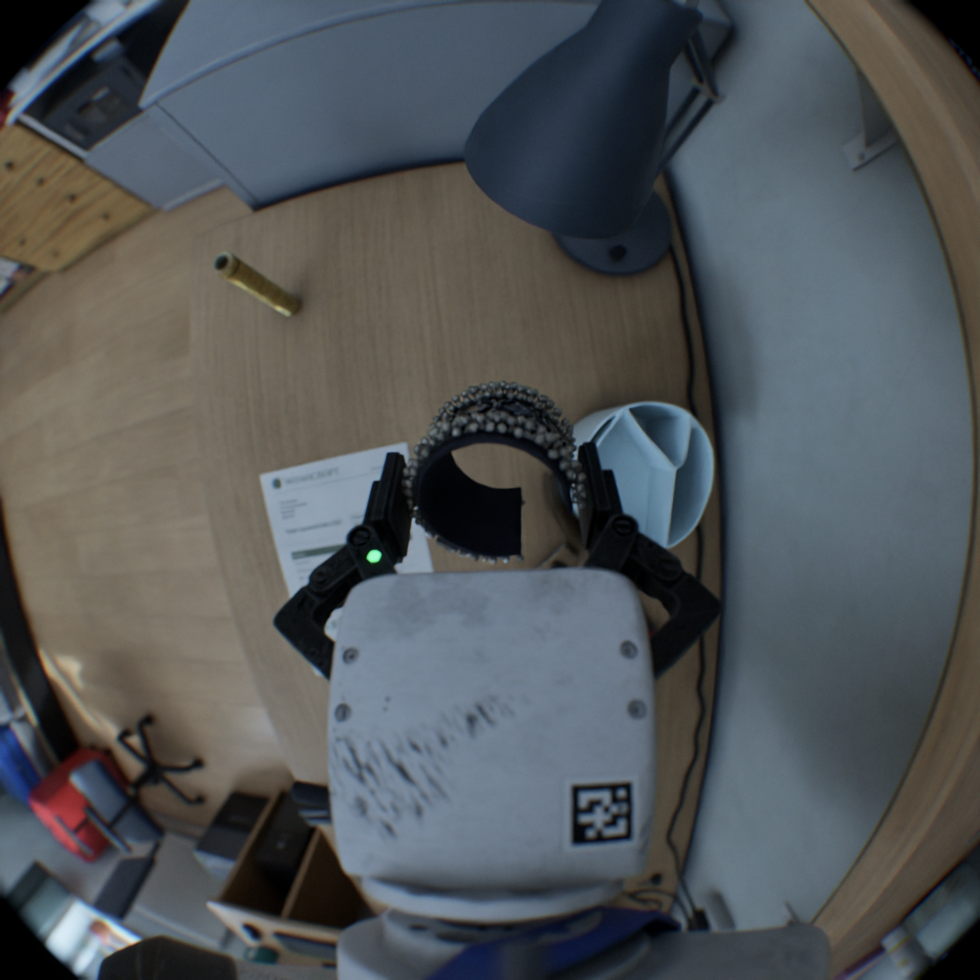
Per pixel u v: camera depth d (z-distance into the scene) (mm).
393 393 502
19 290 1009
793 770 365
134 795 930
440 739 98
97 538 1246
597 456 174
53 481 1206
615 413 383
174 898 893
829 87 158
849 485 300
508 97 176
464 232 478
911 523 226
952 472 180
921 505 214
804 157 234
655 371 506
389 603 129
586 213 218
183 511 1245
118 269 1107
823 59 142
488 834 80
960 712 57
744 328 429
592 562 143
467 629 120
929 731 67
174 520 1248
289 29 185
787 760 382
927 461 204
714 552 538
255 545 521
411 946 59
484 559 202
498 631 119
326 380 497
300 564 525
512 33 247
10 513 1211
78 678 1331
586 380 506
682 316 493
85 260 1082
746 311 416
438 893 70
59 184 593
